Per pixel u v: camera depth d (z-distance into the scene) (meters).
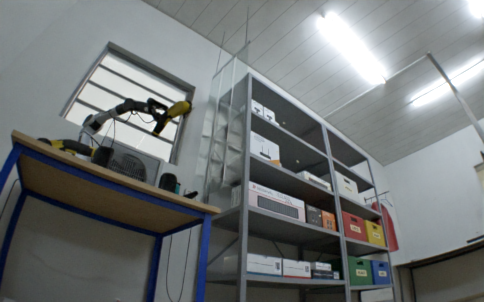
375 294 2.443
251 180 1.774
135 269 1.137
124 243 1.167
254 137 1.602
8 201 0.859
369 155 4.234
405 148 4.037
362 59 2.606
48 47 1.299
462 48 2.290
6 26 0.816
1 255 0.720
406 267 3.132
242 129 1.871
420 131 3.632
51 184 0.859
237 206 1.301
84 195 0.921
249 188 1.377
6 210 0.837
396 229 3.678
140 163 1.437
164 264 1.250
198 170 1.706
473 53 2.308
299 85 3.026
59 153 0.673
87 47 1.513
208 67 2.313
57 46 1.349
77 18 1.541
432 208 3.481
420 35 2.271
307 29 2.386
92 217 1.095
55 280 0.858
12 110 1.021
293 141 1.974
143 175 1.369
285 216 1.455
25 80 1.125
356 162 2.942
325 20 2.215
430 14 2.039
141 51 1.841
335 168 2.341
